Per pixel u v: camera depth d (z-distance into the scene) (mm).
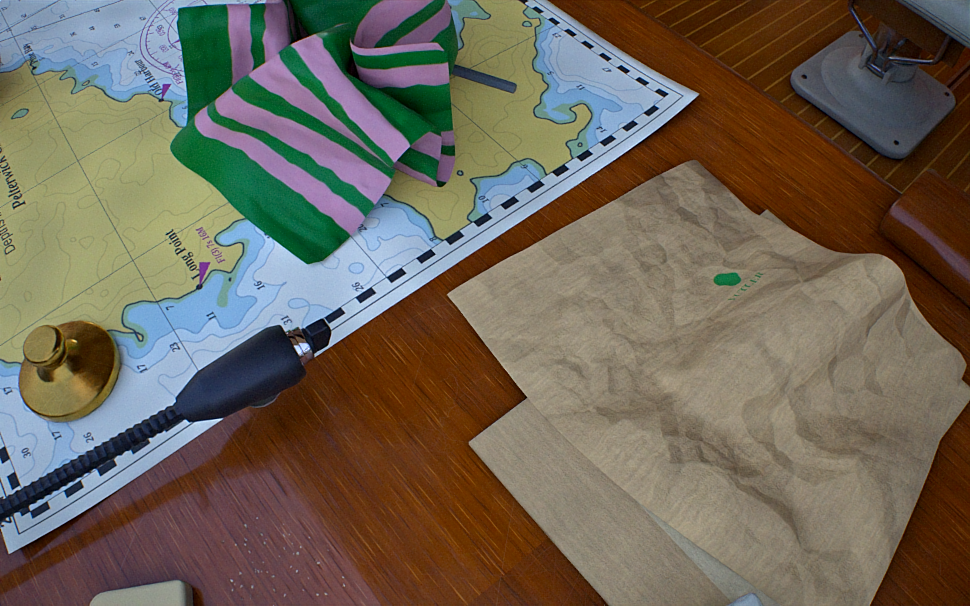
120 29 553
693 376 365
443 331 399
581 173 461
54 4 580
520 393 379
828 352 355
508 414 369
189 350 392
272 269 421
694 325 392
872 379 375
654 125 479
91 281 417
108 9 570
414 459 360
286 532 339
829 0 2064
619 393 373
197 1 570
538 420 367
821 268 373
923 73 1835
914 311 377
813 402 366
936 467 353
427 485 353
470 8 556
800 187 457
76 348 371
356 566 331
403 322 402
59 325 388
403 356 391
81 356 371
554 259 422
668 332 393
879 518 326
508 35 537
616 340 387
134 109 498
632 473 341
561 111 491
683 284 410
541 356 383
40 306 407
